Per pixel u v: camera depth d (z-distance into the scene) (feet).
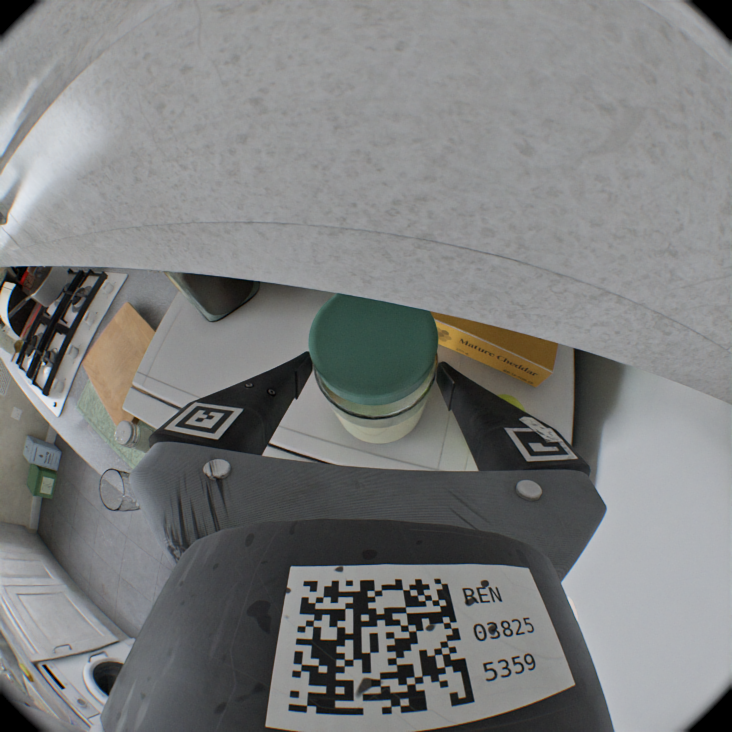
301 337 0.934
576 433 0.899
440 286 0.298
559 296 0.248
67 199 0.250
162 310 2.209
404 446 0.776
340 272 0.324
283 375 0.400
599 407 0.787
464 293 0.296
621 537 0.479
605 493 0.622
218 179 0.216
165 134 0.168
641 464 0.507
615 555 0.469
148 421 0.864
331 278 0.339
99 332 2.221
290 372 0.420
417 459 0.759
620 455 0.609
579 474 0.187
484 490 0.172
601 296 0.224
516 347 0.738
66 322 2.302
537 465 0.221
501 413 0.318
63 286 2.429
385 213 0.218
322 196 0.217
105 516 4.186
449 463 0.746
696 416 0.352
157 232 0.325
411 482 0.181
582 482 0.176
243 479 0.169
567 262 0.197
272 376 0.390
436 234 0.223
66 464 4.668
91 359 1.989
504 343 0.746
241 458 0.189
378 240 0.264
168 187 0.230
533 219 0.177
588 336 0.280
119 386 1.844
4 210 0.268
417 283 0.305
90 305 2.385
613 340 0.267
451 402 0.432
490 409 0.329
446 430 0.784
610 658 0.267
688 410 0.382
